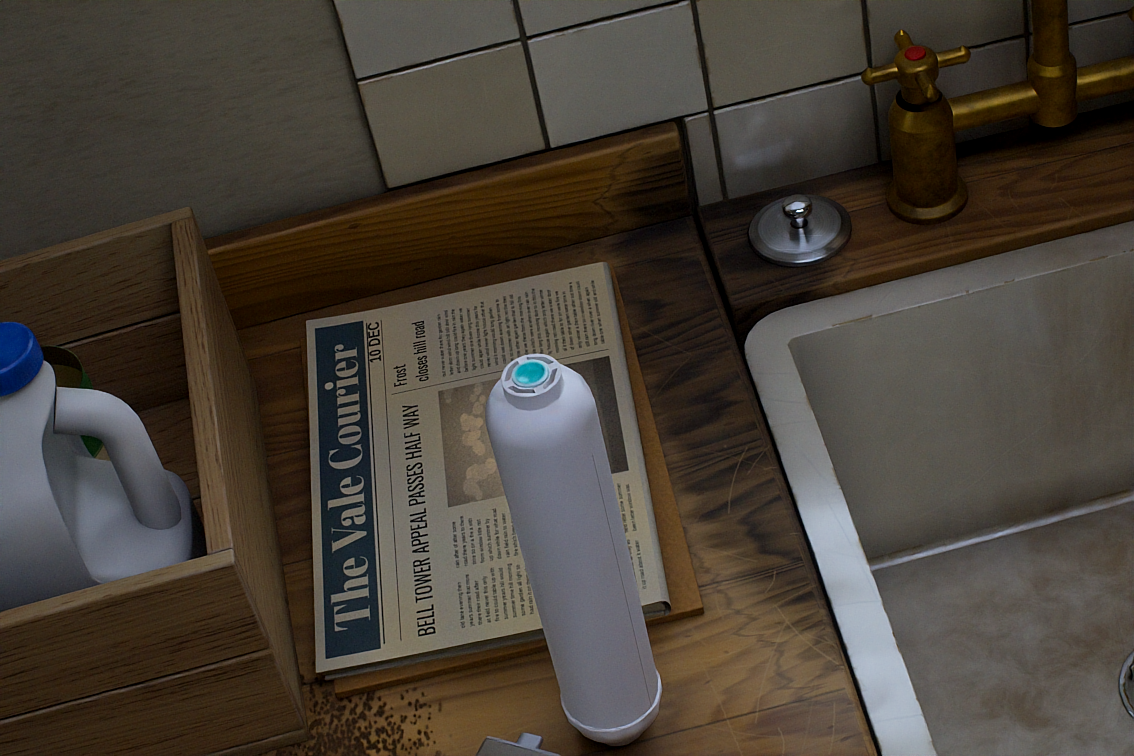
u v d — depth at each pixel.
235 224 1.396
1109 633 1.418
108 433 1.088
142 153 1.347
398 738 1.162
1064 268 1.352
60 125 1.323
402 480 1.282
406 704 1.178
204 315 1.216
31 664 1.089
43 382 1.065
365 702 1.184
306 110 1.348
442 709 1.172
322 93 1.341
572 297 1.369
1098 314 1.383
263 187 1.381
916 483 1.456
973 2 1.367
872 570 1.496
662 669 1.165
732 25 1.350
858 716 1.119
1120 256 1.353
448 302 1.388
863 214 1.407
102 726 1.130
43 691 1.104
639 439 1.273
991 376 1.403
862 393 1.393
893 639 1.166
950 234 1.378
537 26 1.326
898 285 1.367
